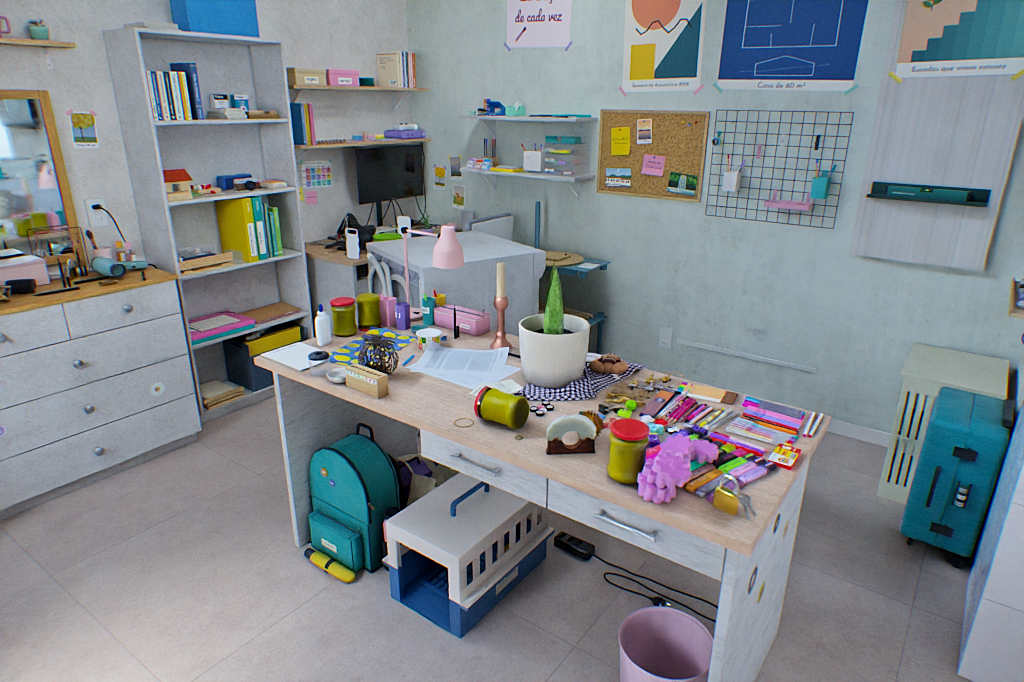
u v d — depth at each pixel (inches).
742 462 59.56
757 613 64.87
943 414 87.93
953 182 104.29
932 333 113.87
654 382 77.43
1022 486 65.19
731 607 53.87
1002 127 98.87
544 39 141.84
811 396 129.15
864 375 122.30
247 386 137.83
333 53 147.51
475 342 89.59
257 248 130.59
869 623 81.58
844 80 111.23
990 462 83.80
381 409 71.09
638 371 80.52
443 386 75.85
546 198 152.70
